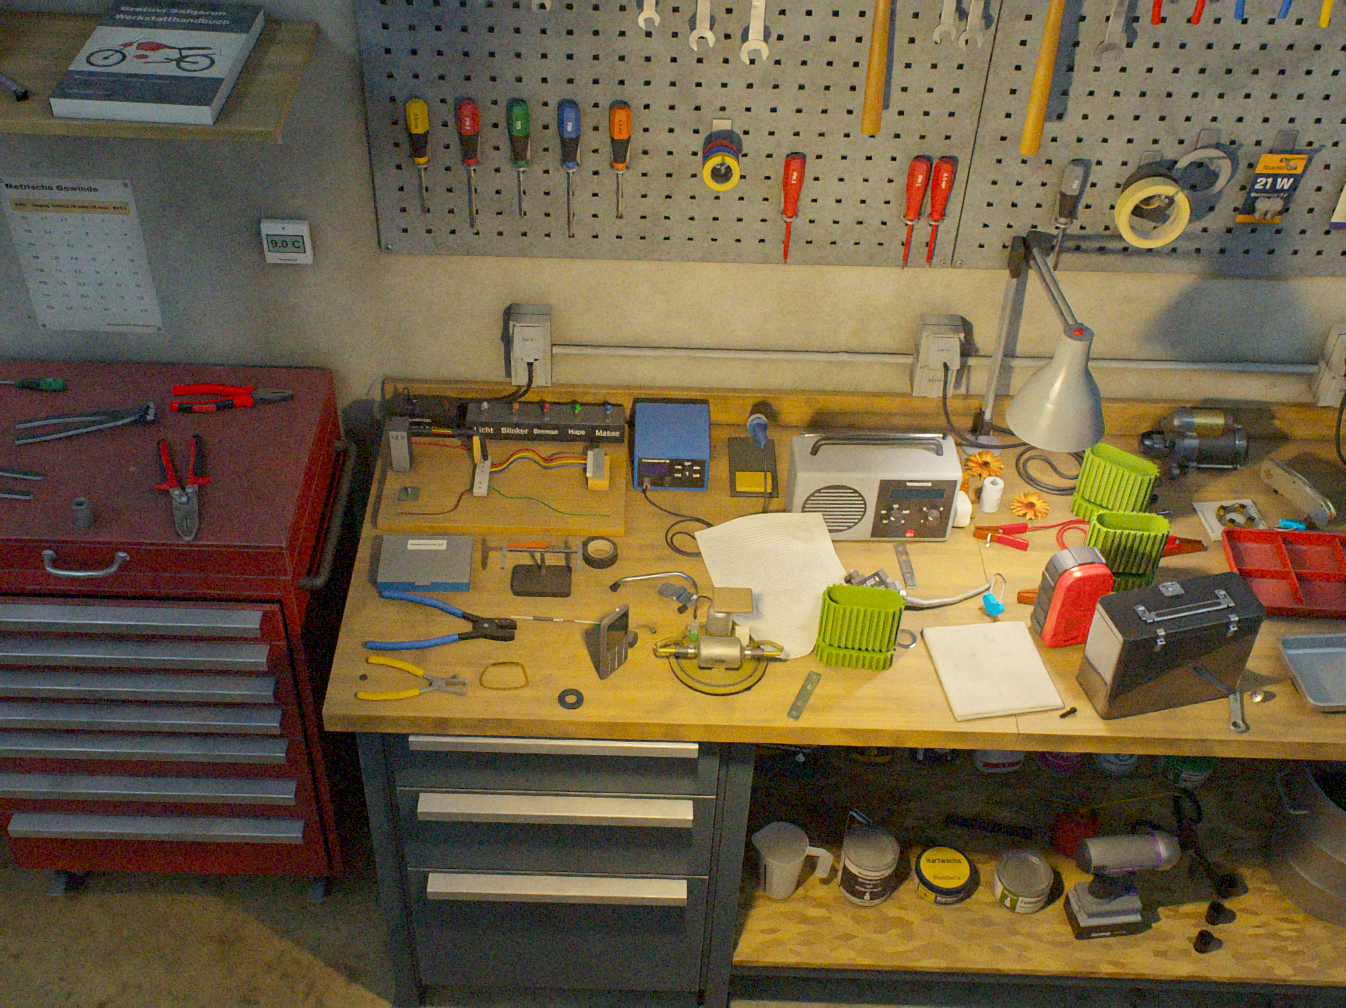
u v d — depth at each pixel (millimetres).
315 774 2711
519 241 2484
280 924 2992
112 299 2595
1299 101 2297
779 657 2308
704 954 2719
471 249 2497
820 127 2338
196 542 2338
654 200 2428
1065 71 2271
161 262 2544
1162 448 2625
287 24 2248
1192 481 2635
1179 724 2237
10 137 2397
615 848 2483
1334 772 2893
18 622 2387
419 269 2541
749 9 2216
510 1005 2873
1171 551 2490
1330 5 2151
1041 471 2647
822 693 2268
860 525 2477
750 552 2484
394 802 2444
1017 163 2372
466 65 2283
